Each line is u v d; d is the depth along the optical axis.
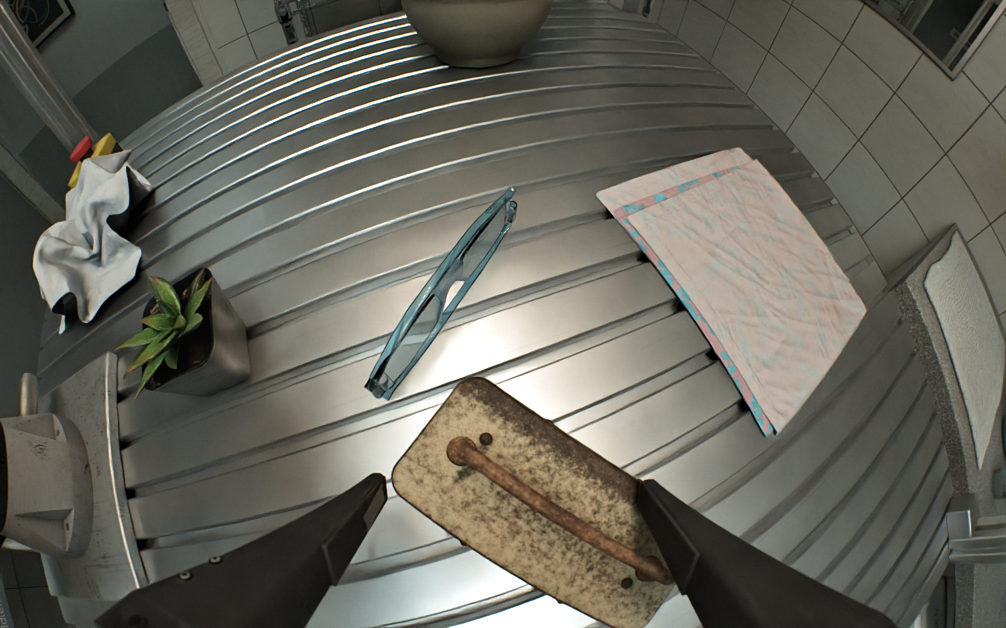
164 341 0.144
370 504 0.098
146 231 0.249
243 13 0.584
